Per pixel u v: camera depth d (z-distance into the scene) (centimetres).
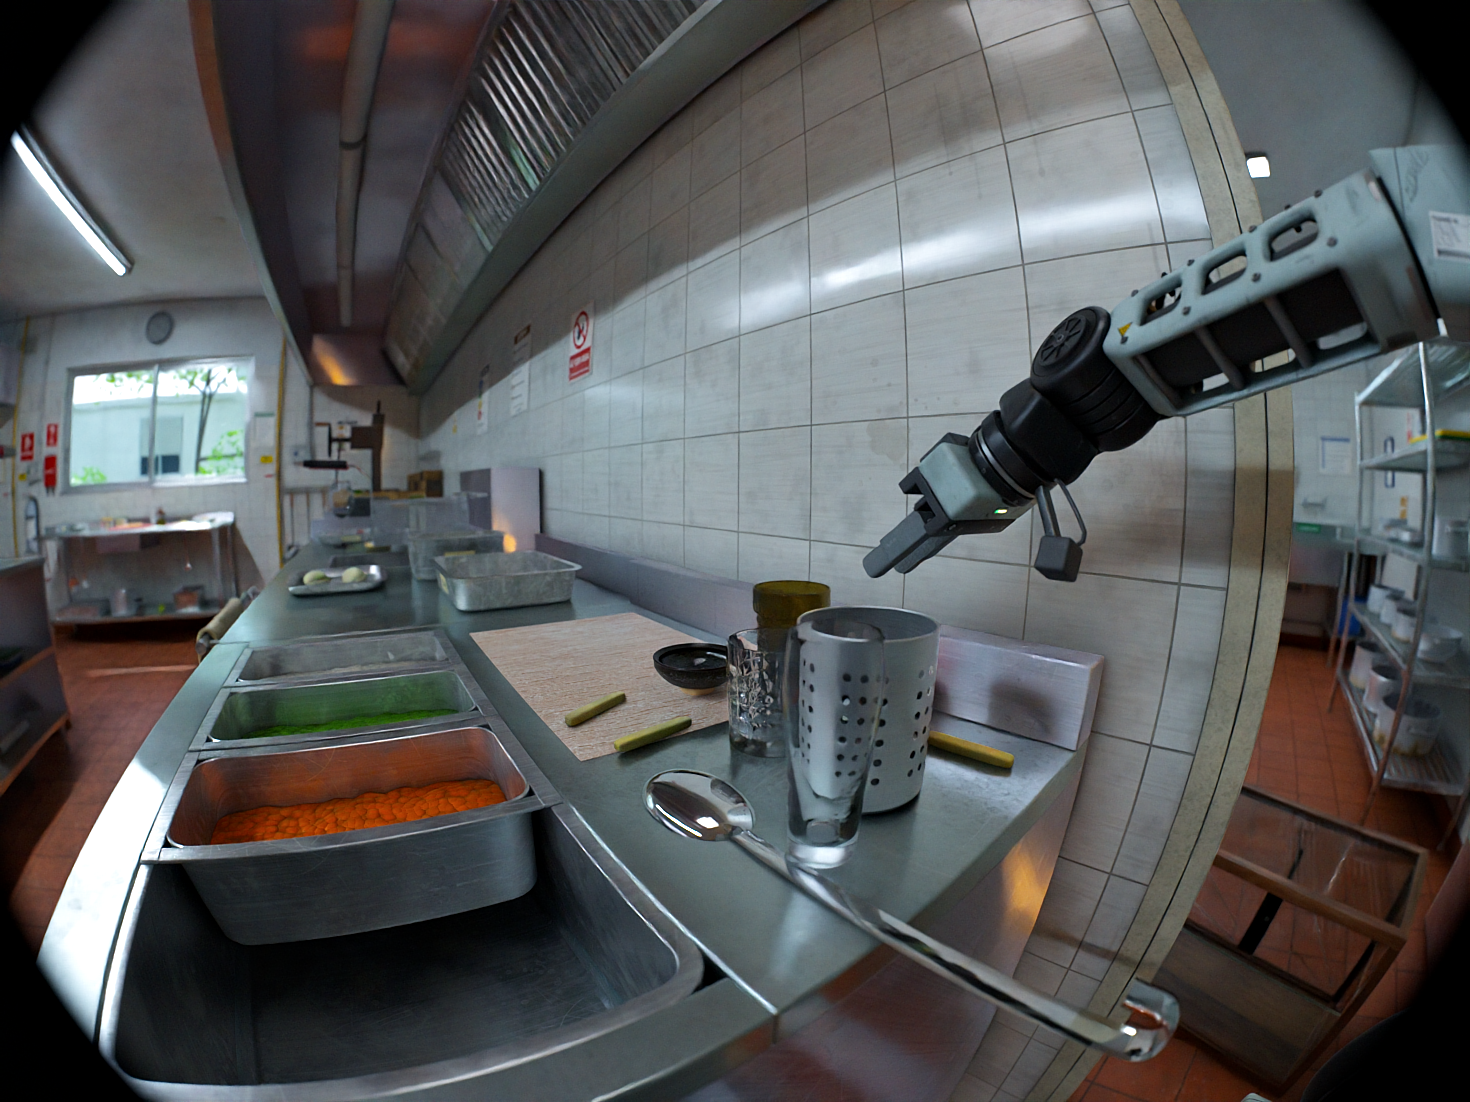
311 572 99.4
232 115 63.5
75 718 124.8
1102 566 42.6
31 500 181.1
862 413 63.9
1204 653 34.7
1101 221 38.5
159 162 117.9
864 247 61.2
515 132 113.6
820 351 68.4
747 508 81.6
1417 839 60.1
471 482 166.3
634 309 106.9
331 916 25.1
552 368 145.7
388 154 151.5
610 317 115.8
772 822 33.7
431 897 30.1
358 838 26.1
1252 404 30.0
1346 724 150.8
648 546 105.5
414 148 152.4
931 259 54.1
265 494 348.9
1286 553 28.5
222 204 179.7
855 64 57.6
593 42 79.2
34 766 76.5
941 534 36.4
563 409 139.0
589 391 125.2
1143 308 24.3
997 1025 46.2
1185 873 32.6
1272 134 117.7
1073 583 44.9
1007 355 48.7
